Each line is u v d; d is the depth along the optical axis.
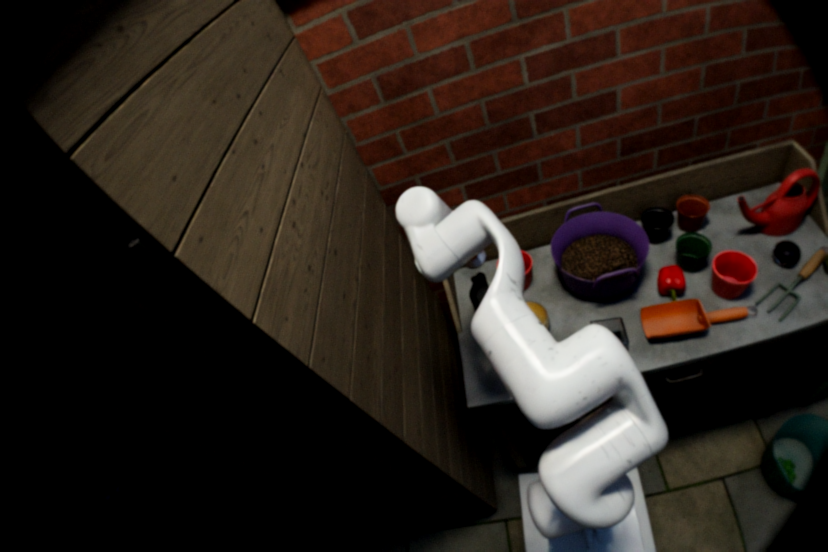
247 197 0.490
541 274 1.213
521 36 0.815
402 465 0.925
